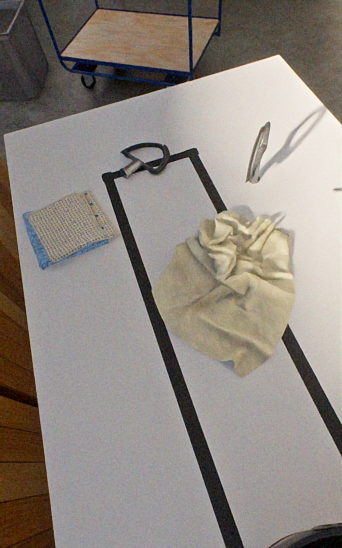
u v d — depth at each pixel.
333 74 2.215
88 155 0.918
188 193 0.822
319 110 0.919
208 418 0.581
